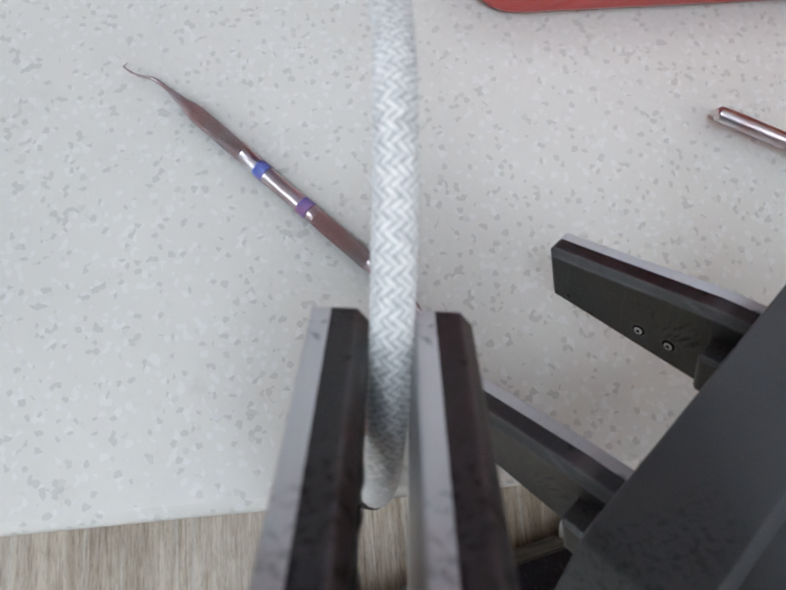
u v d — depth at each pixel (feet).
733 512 0.380
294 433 0.252
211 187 0.864
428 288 0.847
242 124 0.890
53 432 0.774
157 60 0.907
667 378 0.836
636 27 0.969
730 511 0.381
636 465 0.809
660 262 0.876
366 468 0.382
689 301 0.535
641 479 0.405
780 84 0.960
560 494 0.499
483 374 0.823
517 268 0.862
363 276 0.846
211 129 0.860
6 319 0.804
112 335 0.807
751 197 0.910
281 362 0.811
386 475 0.372
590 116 0.926
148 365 0.800
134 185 0.858
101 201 0.850
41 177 0.853
